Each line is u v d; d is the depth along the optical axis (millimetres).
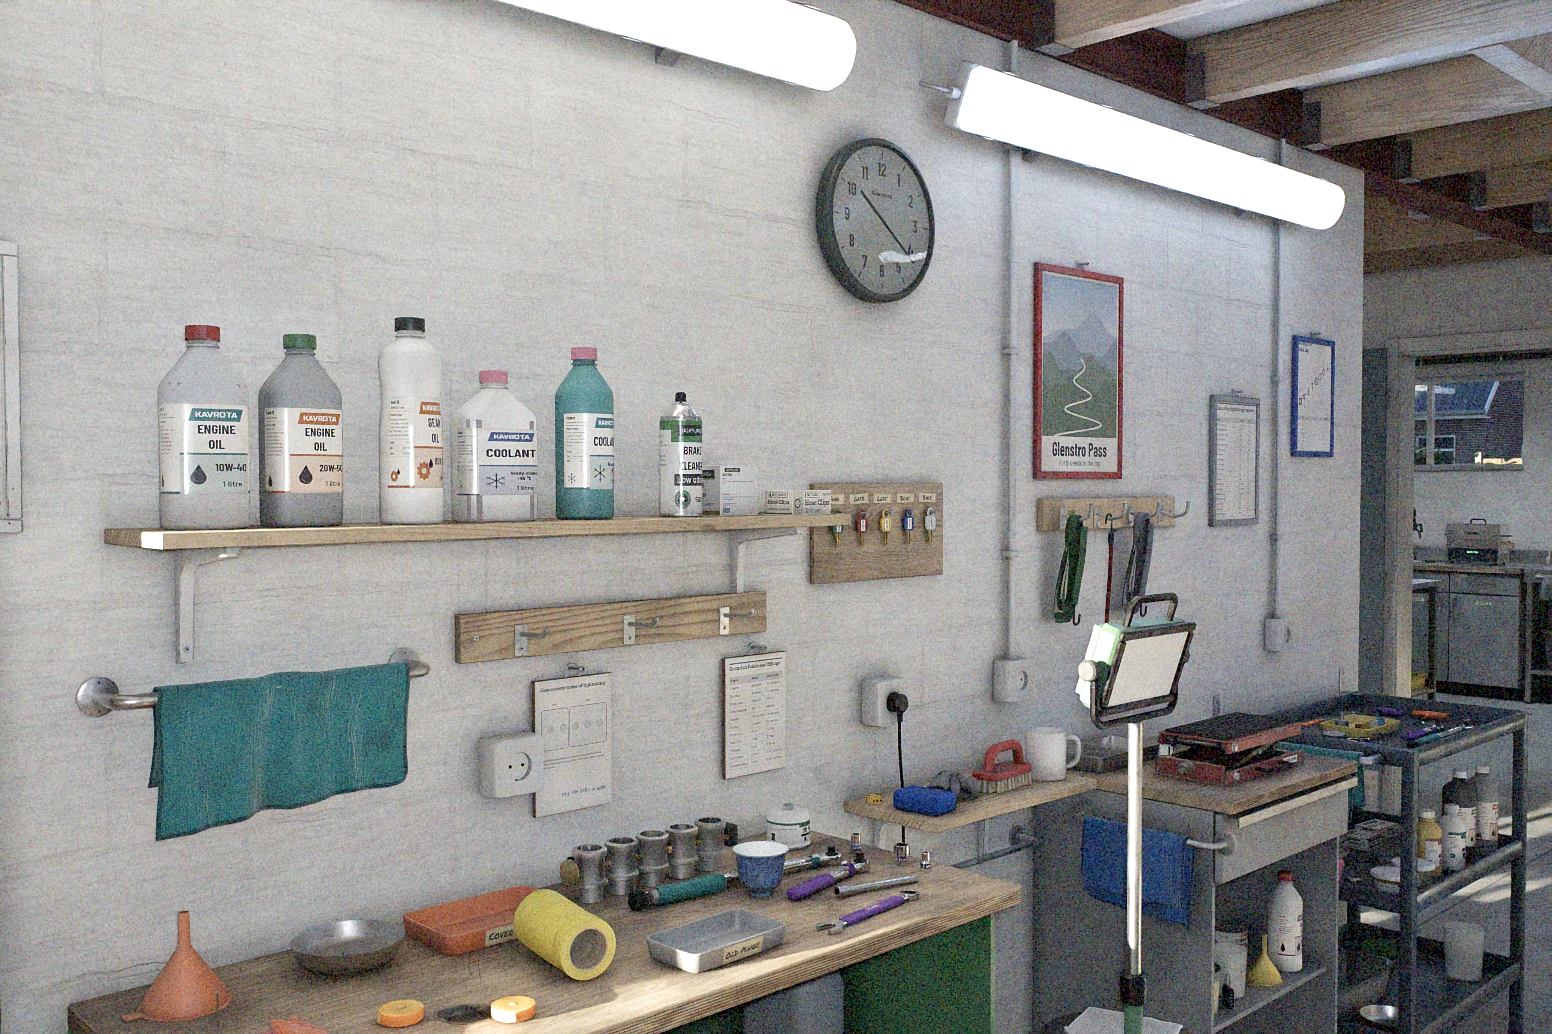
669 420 2087
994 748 2621
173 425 1563
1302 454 3760
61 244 1594
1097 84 3057
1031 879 2950
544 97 2049
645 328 2190
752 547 2362
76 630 1614
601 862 2003
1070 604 2967
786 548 2419
